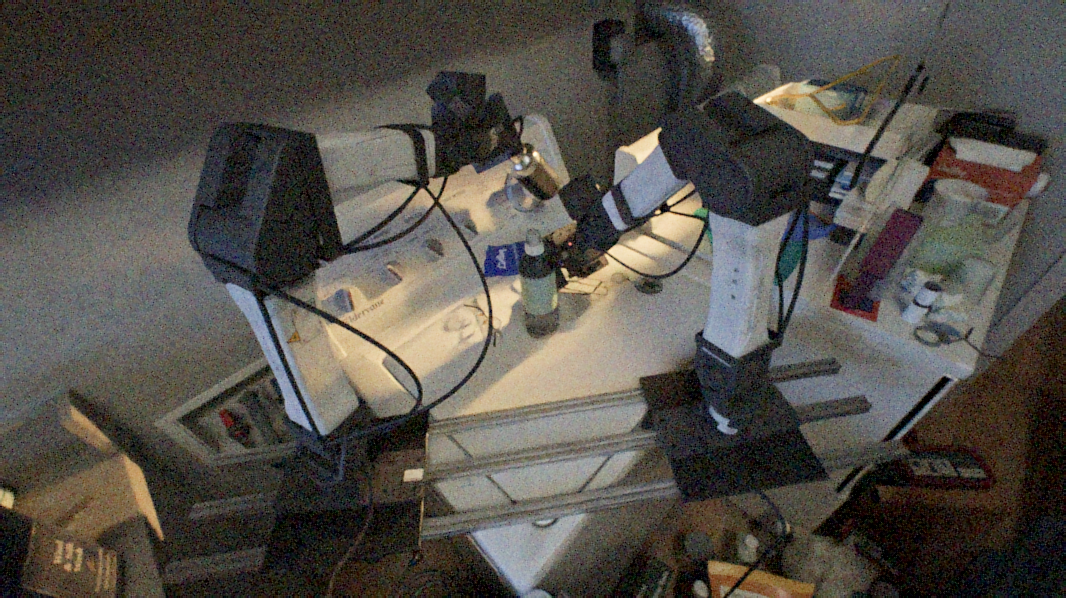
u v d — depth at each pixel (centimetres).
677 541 135.3
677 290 87.3
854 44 119.2
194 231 37.4
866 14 114.2
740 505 137.2
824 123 88.4
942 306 76.0
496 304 87.8
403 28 80.3
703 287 87.5
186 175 66.8
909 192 81.0
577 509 56.1
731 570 107.1
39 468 68.1
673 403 65.7
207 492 93.7
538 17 101.1
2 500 63.2
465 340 81.3
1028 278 119.4
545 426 67.3
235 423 93.3
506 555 54.7
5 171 53.7
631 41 114.9
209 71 63.4
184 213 68.8
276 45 67.7
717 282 49.0
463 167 92.1
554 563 56.8
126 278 67.1
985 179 90.7
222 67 64.2
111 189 61.4
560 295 88.1
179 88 61.8
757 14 131.5
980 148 95.2
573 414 67.9
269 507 60.1
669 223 103.7
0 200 54.5
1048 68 97.6
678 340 77.9
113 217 62.9
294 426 49.5
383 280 82.9
